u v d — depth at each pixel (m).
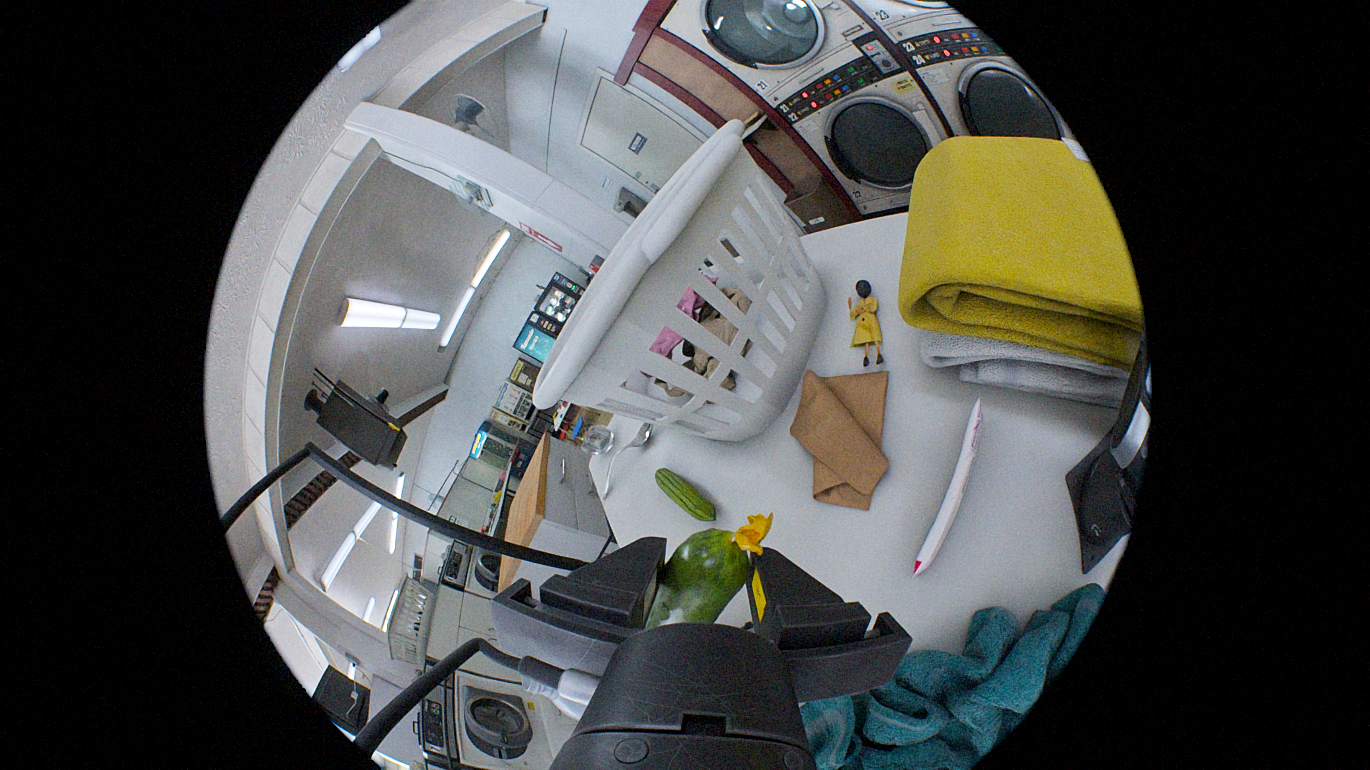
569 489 1.287
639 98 1.293
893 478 0.213
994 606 0.074
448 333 4.091
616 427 0.849
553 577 0.088
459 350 5.278
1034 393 0.112
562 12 0.511
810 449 0.276
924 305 0.176
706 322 0.518
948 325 0.157
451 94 0.827
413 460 4.745
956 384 0.189
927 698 0.064
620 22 0.639
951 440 0.178
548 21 0.575
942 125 0.512
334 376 1.339
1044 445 0.093
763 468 0.353
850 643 0.059
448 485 5.571
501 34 0.463
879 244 0.332
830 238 0.435
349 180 0.445
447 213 2.099
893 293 0.288
